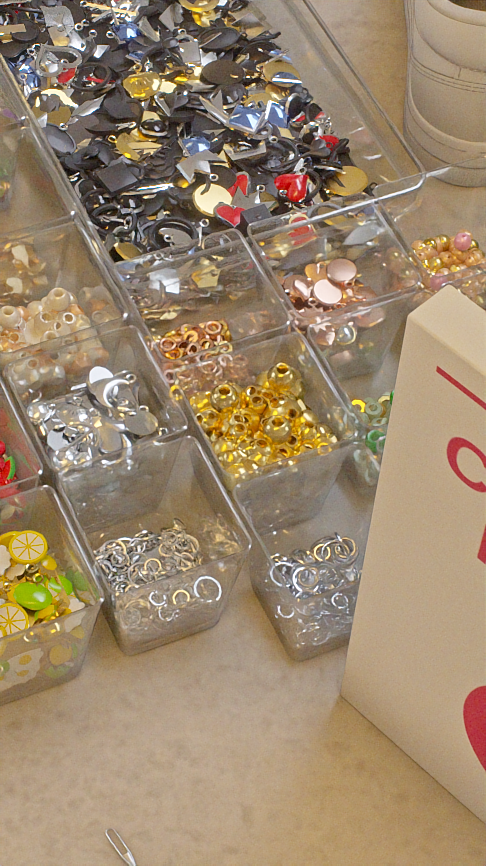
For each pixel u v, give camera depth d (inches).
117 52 37.32
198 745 29.04
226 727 29.25
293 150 35.75
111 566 29.87
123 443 30.11
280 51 37.25
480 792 27.96
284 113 36.33
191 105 36.30
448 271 33.47
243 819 28.35
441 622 25.96
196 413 30.41
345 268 32.95
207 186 34.90
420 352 22.65
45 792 28.46
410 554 25.54
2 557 28.60
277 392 30.62
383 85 37.88
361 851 28.13
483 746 27.08
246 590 30.73
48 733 29.04
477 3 38.33
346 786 28.75
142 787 28.58
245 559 31.08
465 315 22.45
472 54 33.66
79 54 36.73
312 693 29.67
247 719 29.34
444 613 25.76
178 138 35.95
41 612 28.21
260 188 35.31
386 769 28.95
